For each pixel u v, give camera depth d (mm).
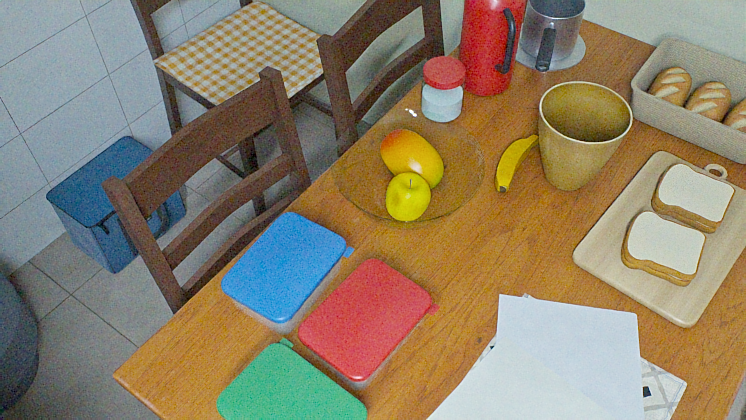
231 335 1060
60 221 2122
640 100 1300
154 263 1178
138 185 1098
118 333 1928
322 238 1088
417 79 2054
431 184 1203
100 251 1960
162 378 1016
